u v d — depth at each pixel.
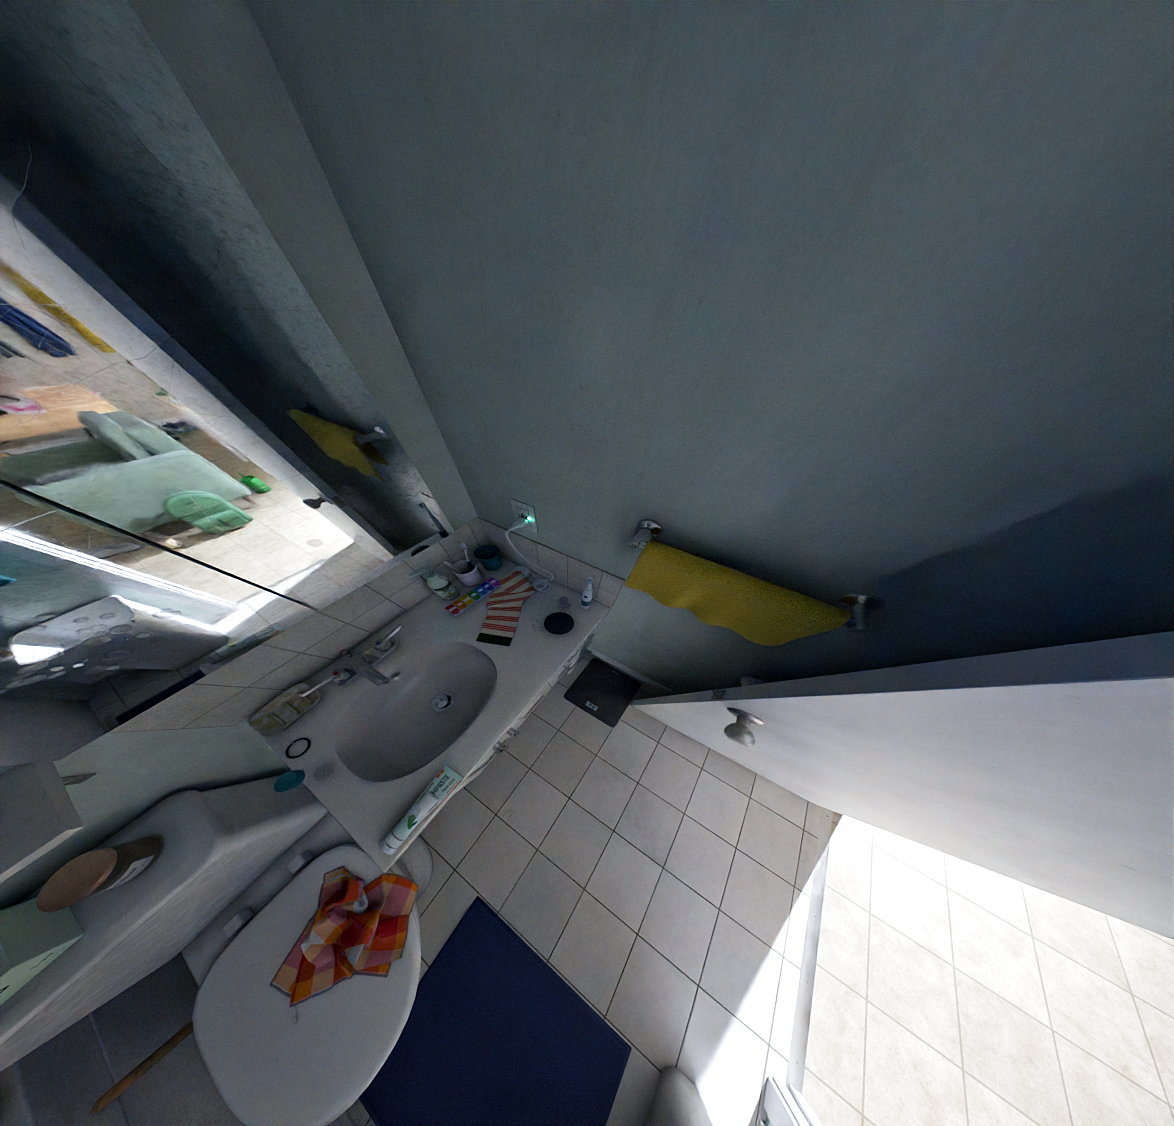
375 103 0.238
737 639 0.648
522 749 1.227
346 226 0.334
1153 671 0.153
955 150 0.144
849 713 0.352
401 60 0.212
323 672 0.700
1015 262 0.158
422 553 0.741
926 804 0.492
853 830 1.081
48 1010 0.442
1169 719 0.166
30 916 0.446
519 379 0.384
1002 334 0.178
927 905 0.957
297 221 0.306
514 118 0.207
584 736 1.268
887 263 0.178
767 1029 0.791
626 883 0.970
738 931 0.907
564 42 0.174
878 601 0.372
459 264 0.306
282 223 0.300
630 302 0.258
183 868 0.510
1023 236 0.152
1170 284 0.144
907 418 0.228
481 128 0.219
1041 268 0.156
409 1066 0.735
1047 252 0.152
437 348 0.413
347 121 0.257
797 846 1.046
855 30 0.134
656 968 0.854
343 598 0.633
